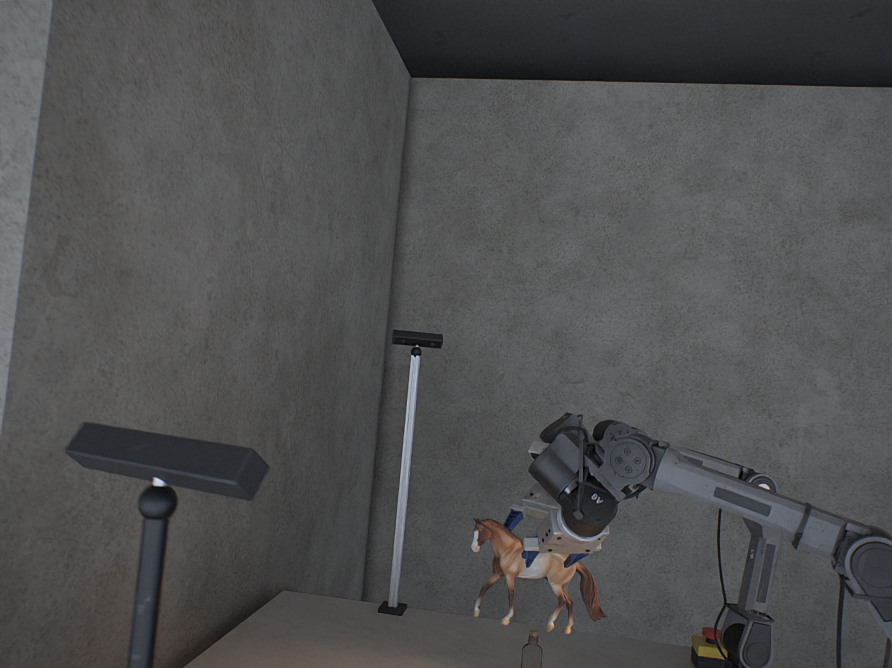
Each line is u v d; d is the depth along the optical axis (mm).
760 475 1314
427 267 2852
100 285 1111
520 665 1503
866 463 2552
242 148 1534
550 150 2804
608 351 2719
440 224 2855
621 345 2713
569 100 2804
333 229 2140
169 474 516
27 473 990
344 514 2482
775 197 2659
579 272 2756
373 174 2501
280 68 1688
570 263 2763
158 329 1276
